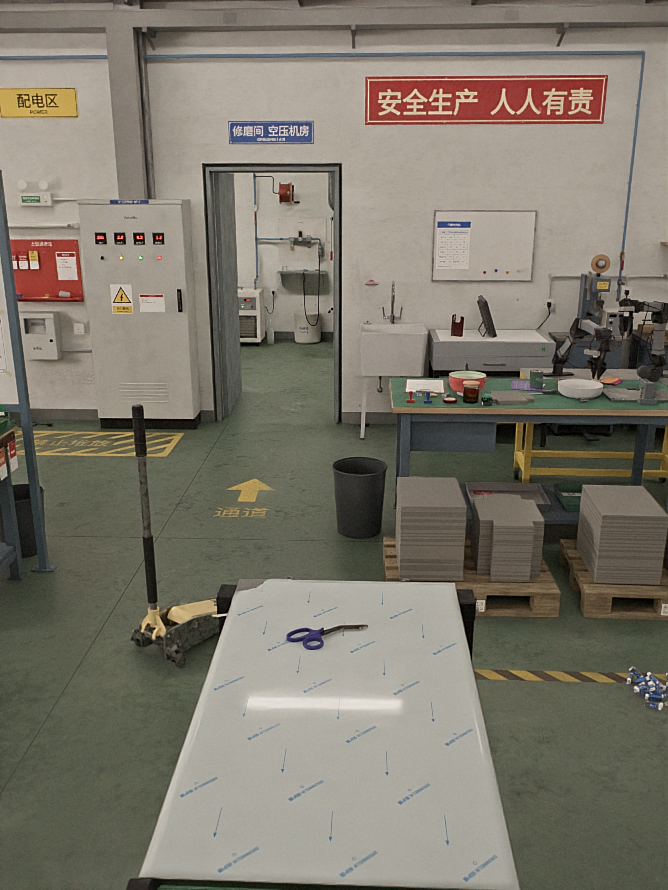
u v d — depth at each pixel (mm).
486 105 6065
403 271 6476
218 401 6881
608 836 2486
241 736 1467
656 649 3495
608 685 3242
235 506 5078
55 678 3293
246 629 1826
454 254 6402
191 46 6038
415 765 1392
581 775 2744
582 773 2754
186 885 1164
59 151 6312
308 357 9582
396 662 1697
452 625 1843
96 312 6395
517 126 6106
